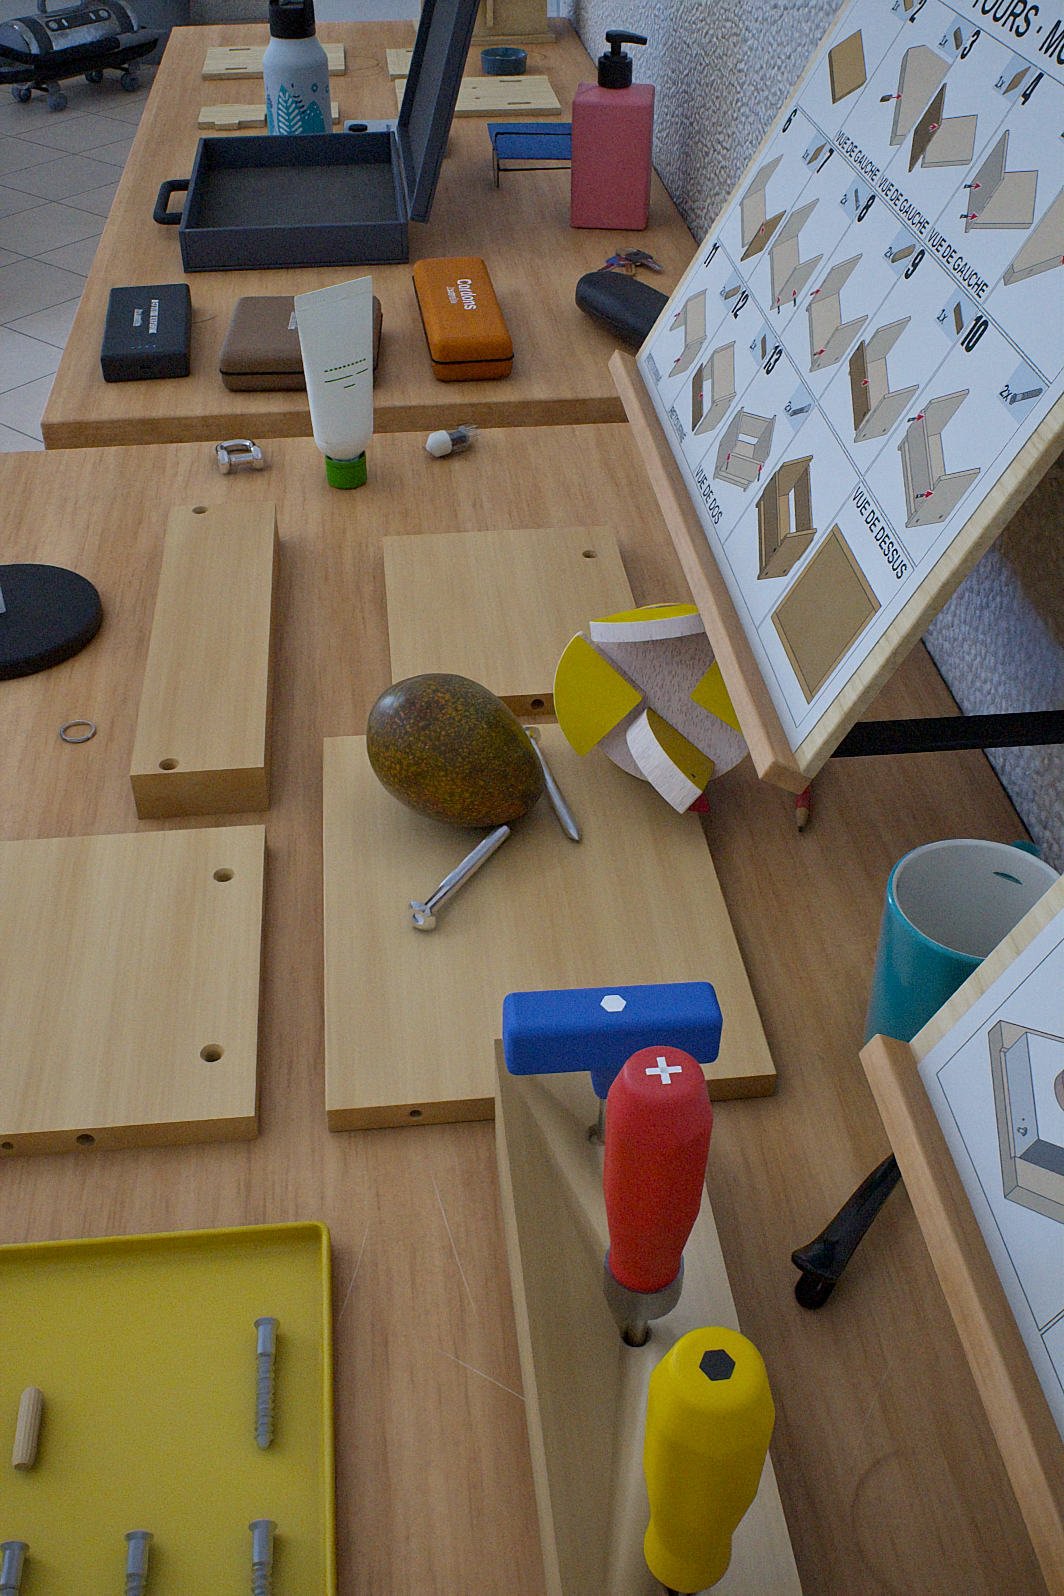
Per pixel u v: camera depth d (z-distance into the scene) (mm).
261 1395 566
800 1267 593
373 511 1115
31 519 1106
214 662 908
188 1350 589
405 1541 535
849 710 650
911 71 782
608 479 1155
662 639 816
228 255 1485
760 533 771
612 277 1374
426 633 961
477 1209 645
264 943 768
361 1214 643
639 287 1356
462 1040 698
